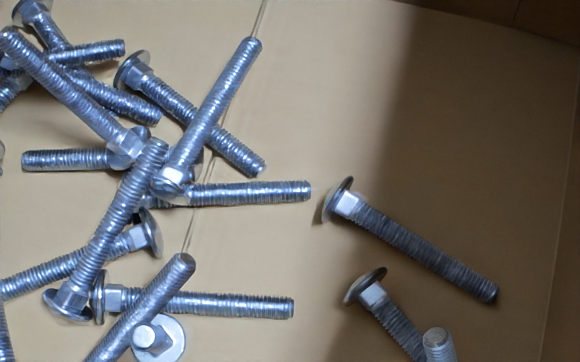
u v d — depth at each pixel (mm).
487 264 374
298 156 388
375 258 374
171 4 413
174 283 315
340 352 363
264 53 404
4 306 368
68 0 414
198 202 371
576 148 378
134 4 413
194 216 385
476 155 389
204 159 388
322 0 413
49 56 373
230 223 379
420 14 411
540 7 387
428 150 389
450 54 404
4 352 340
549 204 382
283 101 396
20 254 375
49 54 373
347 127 393
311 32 408
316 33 407
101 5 413
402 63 403
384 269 354
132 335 285
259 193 372
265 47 405
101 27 409
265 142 390
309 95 397
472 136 392
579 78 400
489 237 377
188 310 357
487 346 363
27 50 321
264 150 389
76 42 407
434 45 406
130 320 325
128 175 364
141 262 374
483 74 401
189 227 381
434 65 403
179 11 411
